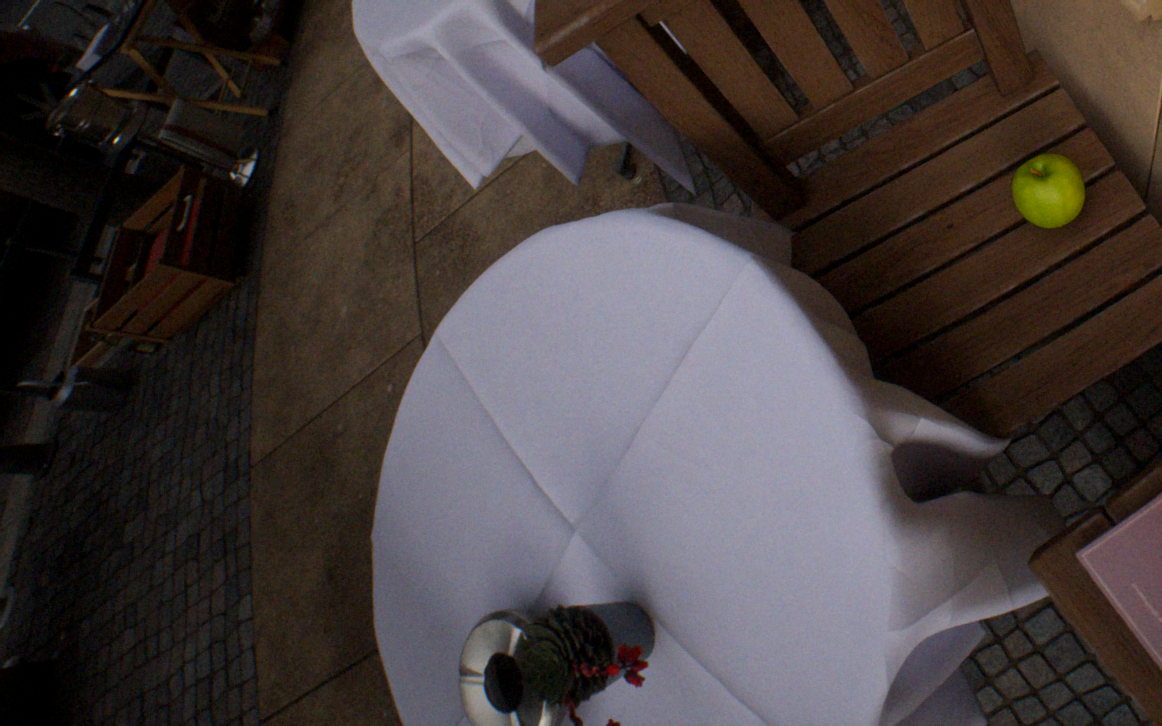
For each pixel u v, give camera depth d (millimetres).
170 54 1553
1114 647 431
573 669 263
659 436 425
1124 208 812
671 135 1172
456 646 315
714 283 491
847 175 866
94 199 1208
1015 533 564
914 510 430
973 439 600
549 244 514
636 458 415
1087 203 820
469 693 273
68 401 872
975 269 785
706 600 357
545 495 394
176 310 1090
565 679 258
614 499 396
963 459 648
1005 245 799
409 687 288
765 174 769
